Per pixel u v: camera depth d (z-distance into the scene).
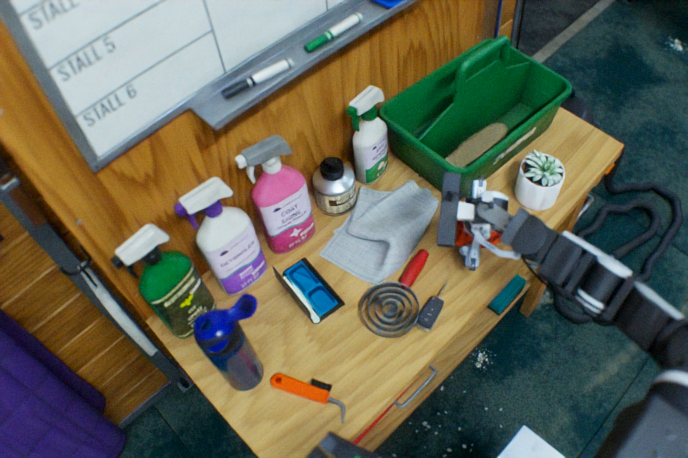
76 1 0.595
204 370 0.997
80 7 0.604
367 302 1.055
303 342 1.016
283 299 1.073
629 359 1.774
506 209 0.889
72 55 0.633
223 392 0.969
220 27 0.778
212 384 0.980
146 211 0.901
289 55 0.894
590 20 2.908
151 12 0.680
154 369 1.709
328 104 1.091
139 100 0.750
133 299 1.001
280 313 1.056
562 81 1.195
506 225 0.851
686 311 1.851
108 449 1.329
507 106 1.297
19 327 1.111
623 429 0.554
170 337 1.042
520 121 1.297
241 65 0.848
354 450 0.727
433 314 1.012
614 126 2.415
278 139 0.930
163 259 0.888
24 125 0.649
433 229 1.140
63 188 0.750
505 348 1.852
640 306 0.692
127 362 1.575
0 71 0.584
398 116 1.230
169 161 0.875
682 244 2.018
